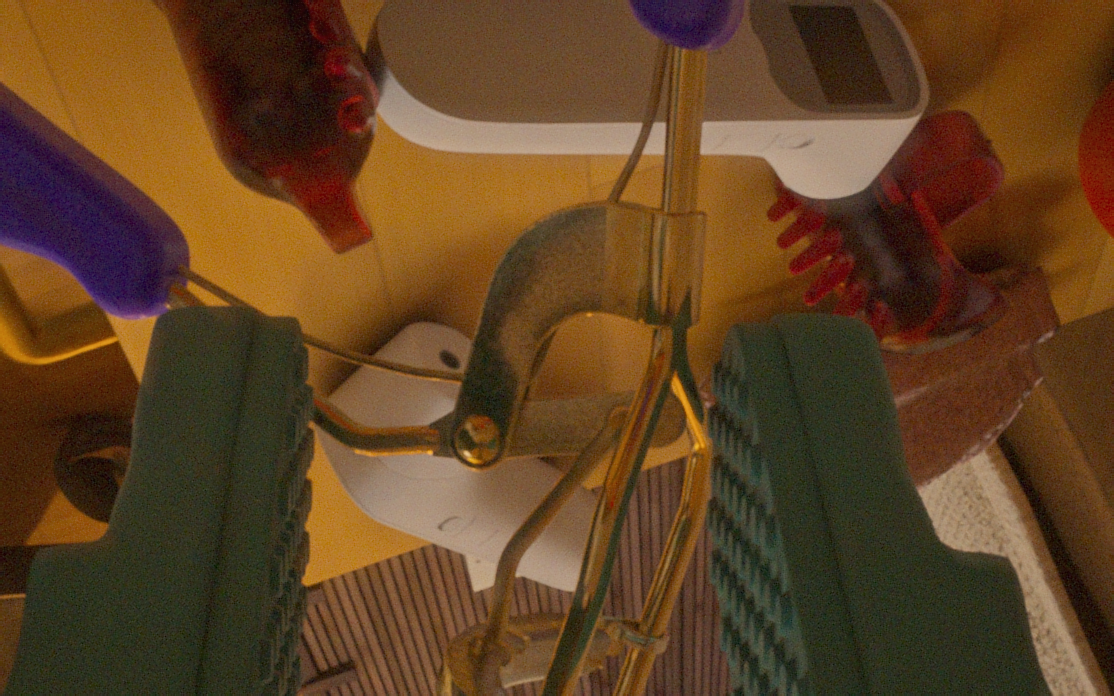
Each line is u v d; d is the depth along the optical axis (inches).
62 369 81.78
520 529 6.78
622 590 51.65
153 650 5.08
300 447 6.54
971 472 30.93
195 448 5.82
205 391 6.04
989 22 20.91
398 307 21.69
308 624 46.85
